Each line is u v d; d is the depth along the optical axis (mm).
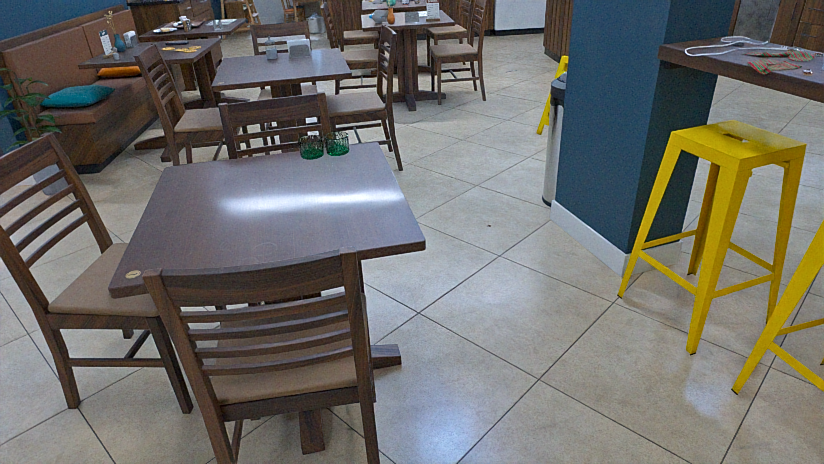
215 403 1307
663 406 1831
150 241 1458
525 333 2187
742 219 2913
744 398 1845
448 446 1730
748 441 1696
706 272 1912
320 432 1738
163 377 2061
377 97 3661
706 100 2186
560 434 1751
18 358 2194
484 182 3478
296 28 3918
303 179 1777
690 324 2014
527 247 2763
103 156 3898
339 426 1819
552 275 2535
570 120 2658
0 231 1593
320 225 1494
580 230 2742
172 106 4155
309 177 1790
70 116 3691
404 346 2152
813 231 2772
